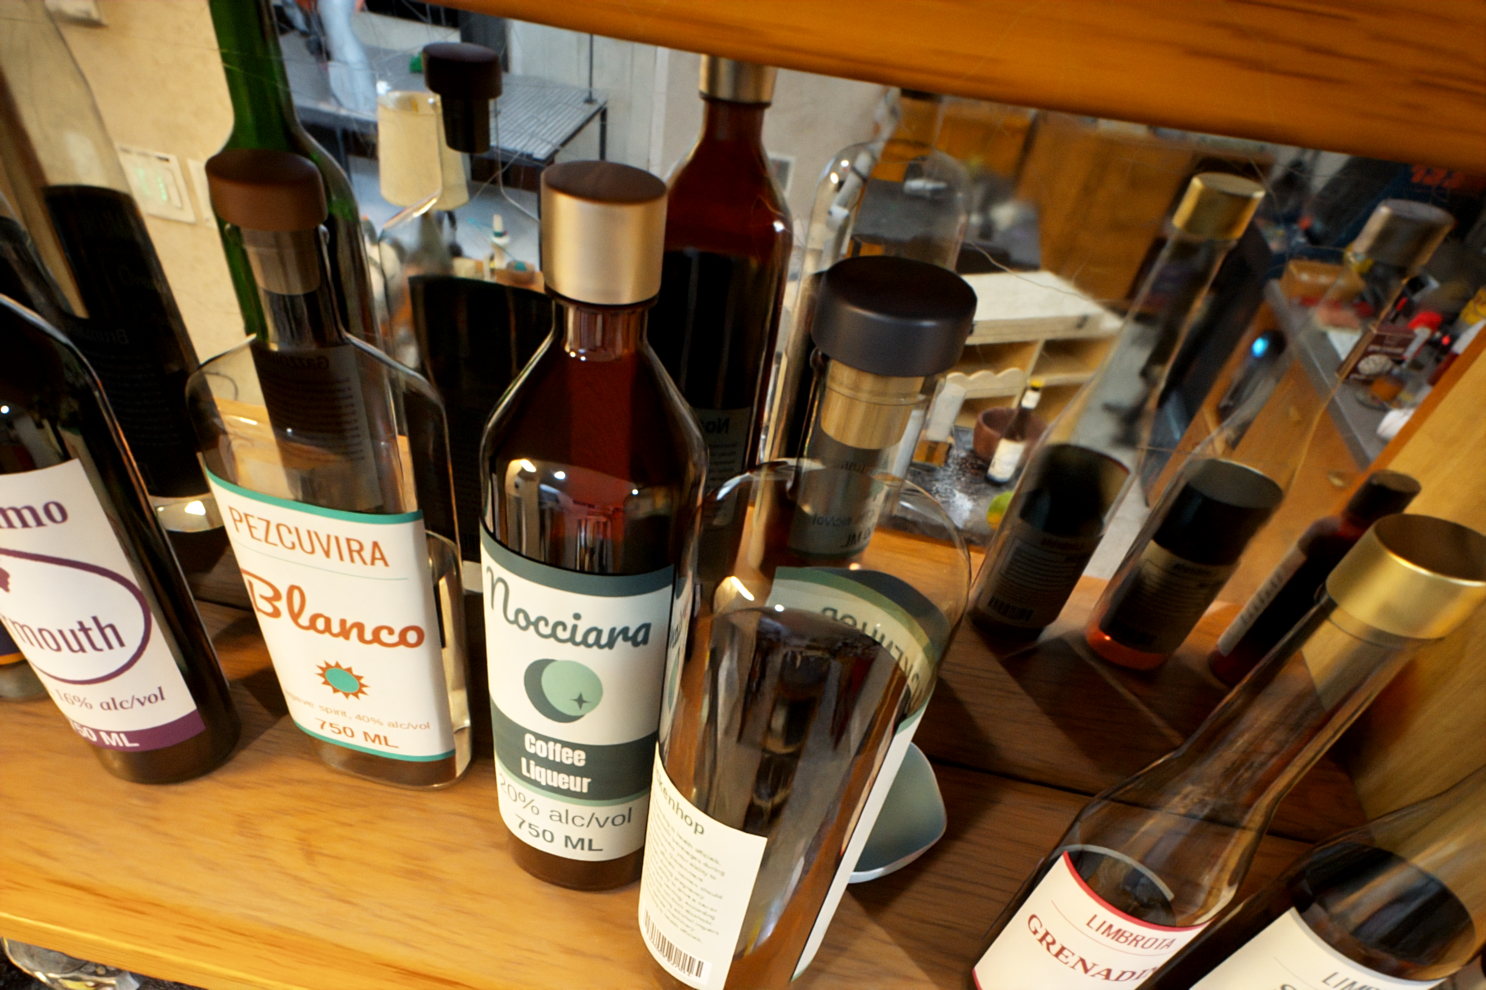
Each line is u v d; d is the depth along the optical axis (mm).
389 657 376
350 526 325
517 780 367
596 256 224
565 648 300
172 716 409
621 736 334
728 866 288
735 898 301
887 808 459
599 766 345
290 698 419
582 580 277
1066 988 344
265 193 258
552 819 377
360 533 327
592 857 394
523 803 377
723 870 291
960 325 177
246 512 333
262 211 261
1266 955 324
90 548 338
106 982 1076
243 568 362
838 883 310
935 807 439
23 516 319
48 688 395
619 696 317
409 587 348
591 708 320
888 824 453
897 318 172
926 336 175
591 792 358
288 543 338
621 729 331
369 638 368
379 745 423
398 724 409
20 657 444
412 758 427
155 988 1053
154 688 394
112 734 406
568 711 323
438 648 379
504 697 334
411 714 403
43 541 328
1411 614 214
